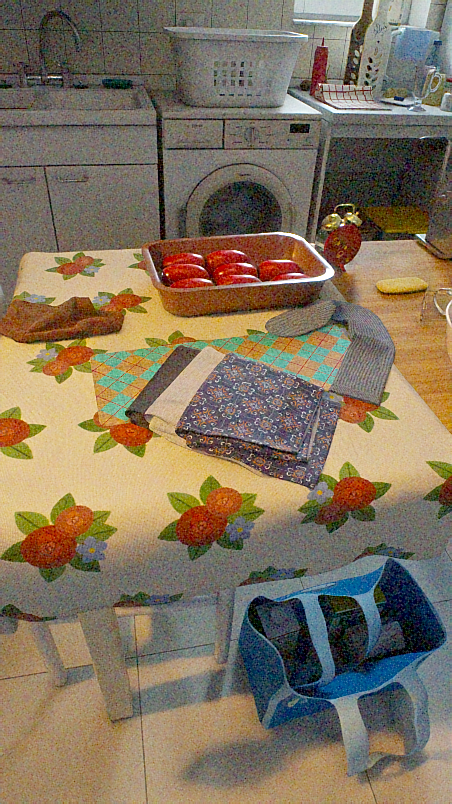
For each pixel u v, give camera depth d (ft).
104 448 1.967
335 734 3.389
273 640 3.251
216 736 3.353
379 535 2.034
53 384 2.264
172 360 2.367
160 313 2.792
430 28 7.254
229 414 2.031
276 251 3.307
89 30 6.515
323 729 3.410
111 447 1.973
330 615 3.561
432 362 2.533
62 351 2.468
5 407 2.109
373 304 2.984
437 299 3.072
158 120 6.168
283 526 1.831
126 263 3.271
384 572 3.728
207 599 3.152
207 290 2.623
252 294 2.753
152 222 6.397
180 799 3.073
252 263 3.295
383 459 1.966
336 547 2.036
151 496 1.770
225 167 6.189
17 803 3.016
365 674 3.124
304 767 3.232
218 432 1.946
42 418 2.085
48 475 1.846
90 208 6.139
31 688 3.533
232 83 7.234
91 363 2.393
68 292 2.939
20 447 1.945
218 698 3.539
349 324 2.712
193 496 1.779
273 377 2.247
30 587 1.748
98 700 3.494
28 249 6.302
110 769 3.180
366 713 3.498
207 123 5.871
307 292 2.844
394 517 1.956
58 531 1.660
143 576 1.808
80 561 1.702
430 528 2.064
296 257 3.224
